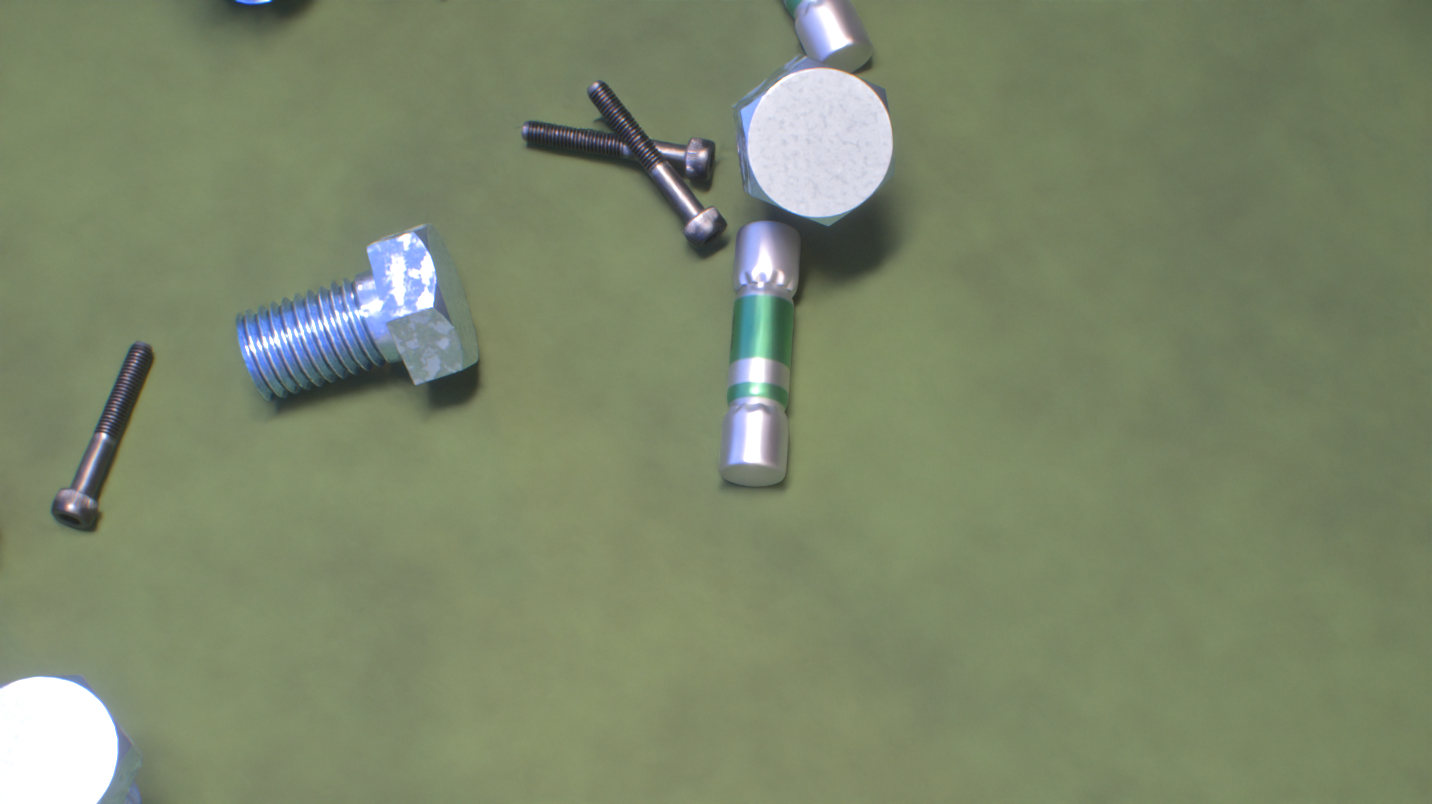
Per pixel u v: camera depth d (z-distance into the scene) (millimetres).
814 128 524
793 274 548
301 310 536
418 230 531
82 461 539
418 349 530
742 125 523
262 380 537
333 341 533
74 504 533
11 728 483
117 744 482
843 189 528
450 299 534
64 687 486
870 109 525
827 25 564
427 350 531
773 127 522
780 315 543
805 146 524
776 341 541
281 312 537
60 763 481
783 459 535
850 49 564
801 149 524
